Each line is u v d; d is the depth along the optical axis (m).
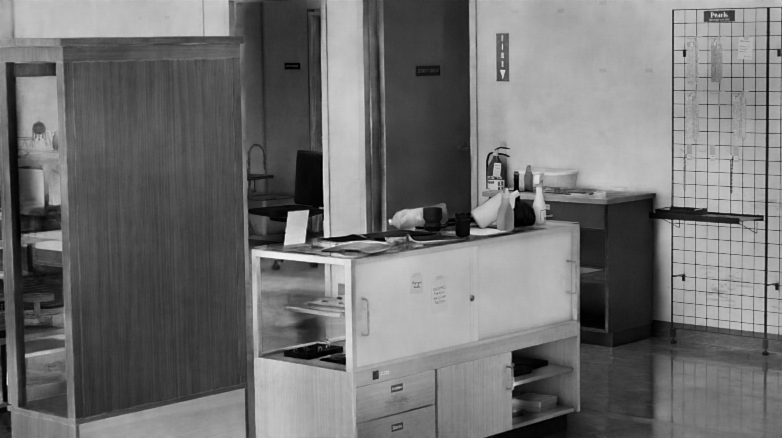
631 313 10.005
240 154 6.302
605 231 9.790
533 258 7.523
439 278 7.026
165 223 6.056
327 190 11.888
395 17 11.698
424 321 6.972
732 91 9.584
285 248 6.917
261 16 16.201
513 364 7.743
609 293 9.825
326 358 6.930
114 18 13.263
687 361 9.438
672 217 9.605
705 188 9.896
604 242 10.350
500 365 7.353
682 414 8.129
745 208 9.733
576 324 7.755
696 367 9.265
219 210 6.244
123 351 5.947
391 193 11.772
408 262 6.877
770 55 9.546
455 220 7.735
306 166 13.711
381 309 6.773
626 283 9.948
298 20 15.893
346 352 6.674
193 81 6.115
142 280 5.992
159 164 6.019
